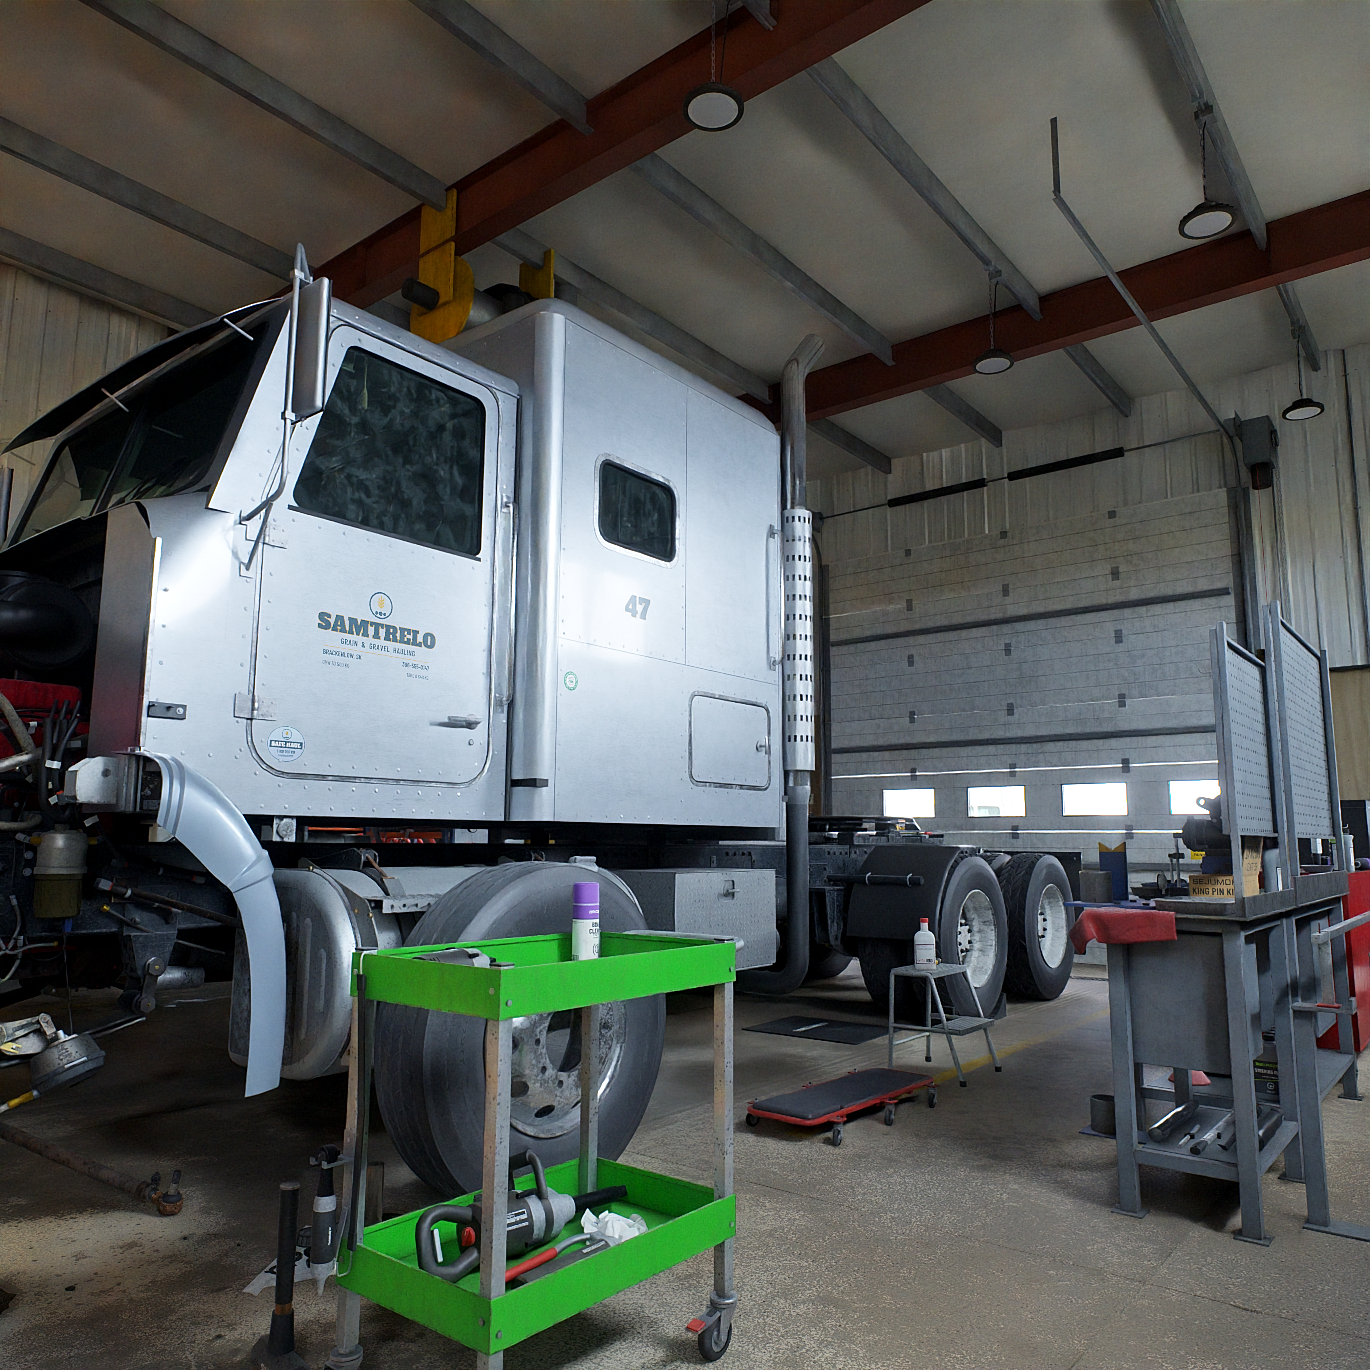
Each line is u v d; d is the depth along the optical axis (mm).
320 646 3307
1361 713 8609
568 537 4011
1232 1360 2236
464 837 8551
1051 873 7542
